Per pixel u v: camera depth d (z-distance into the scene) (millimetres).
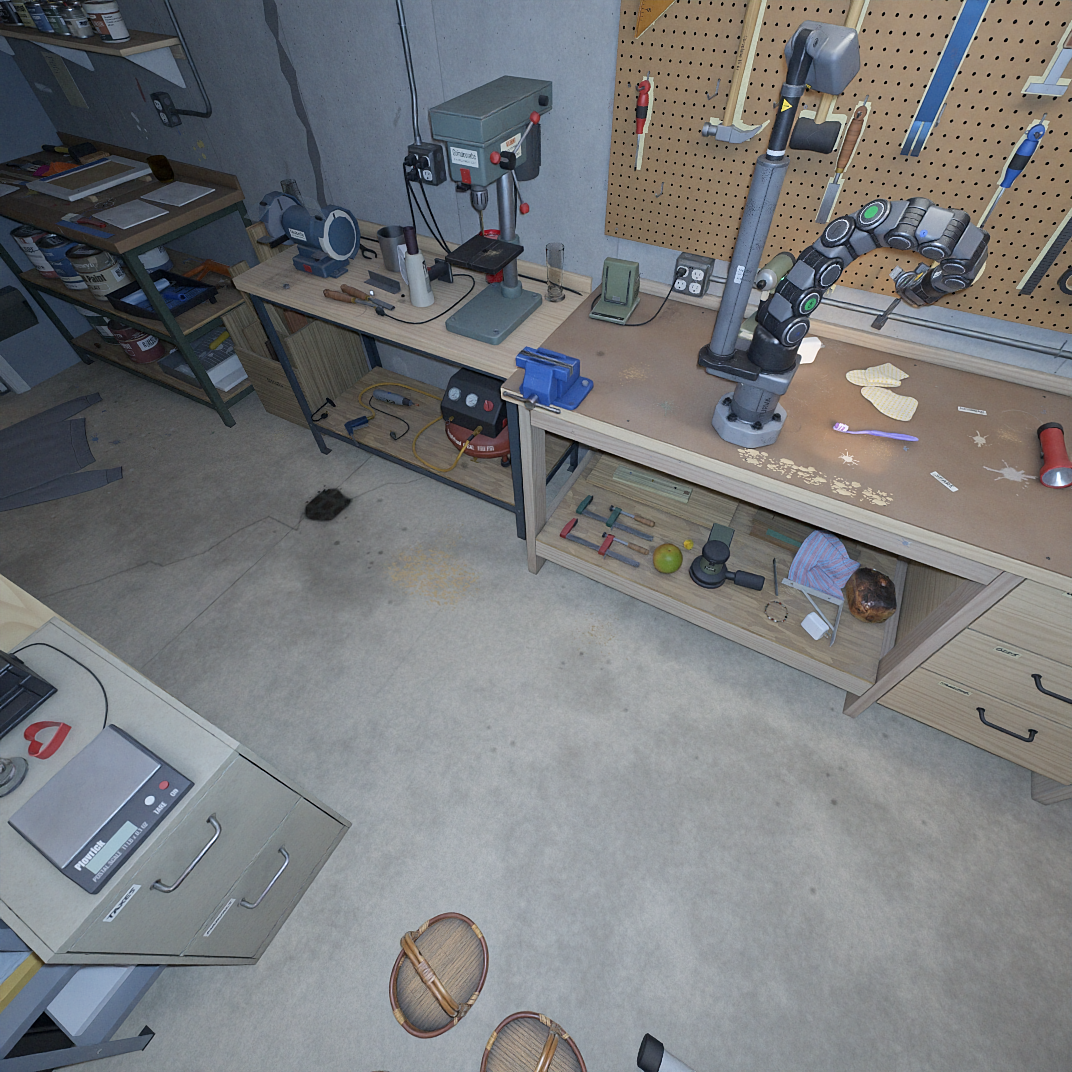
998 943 1421
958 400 1392
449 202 1896
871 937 1429
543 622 2022
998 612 1231
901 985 1370
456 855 1554
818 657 1663
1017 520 1143
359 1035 1322
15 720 1049
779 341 1108
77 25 1923
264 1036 1324
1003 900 1478
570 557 1941
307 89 1863
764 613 1761
